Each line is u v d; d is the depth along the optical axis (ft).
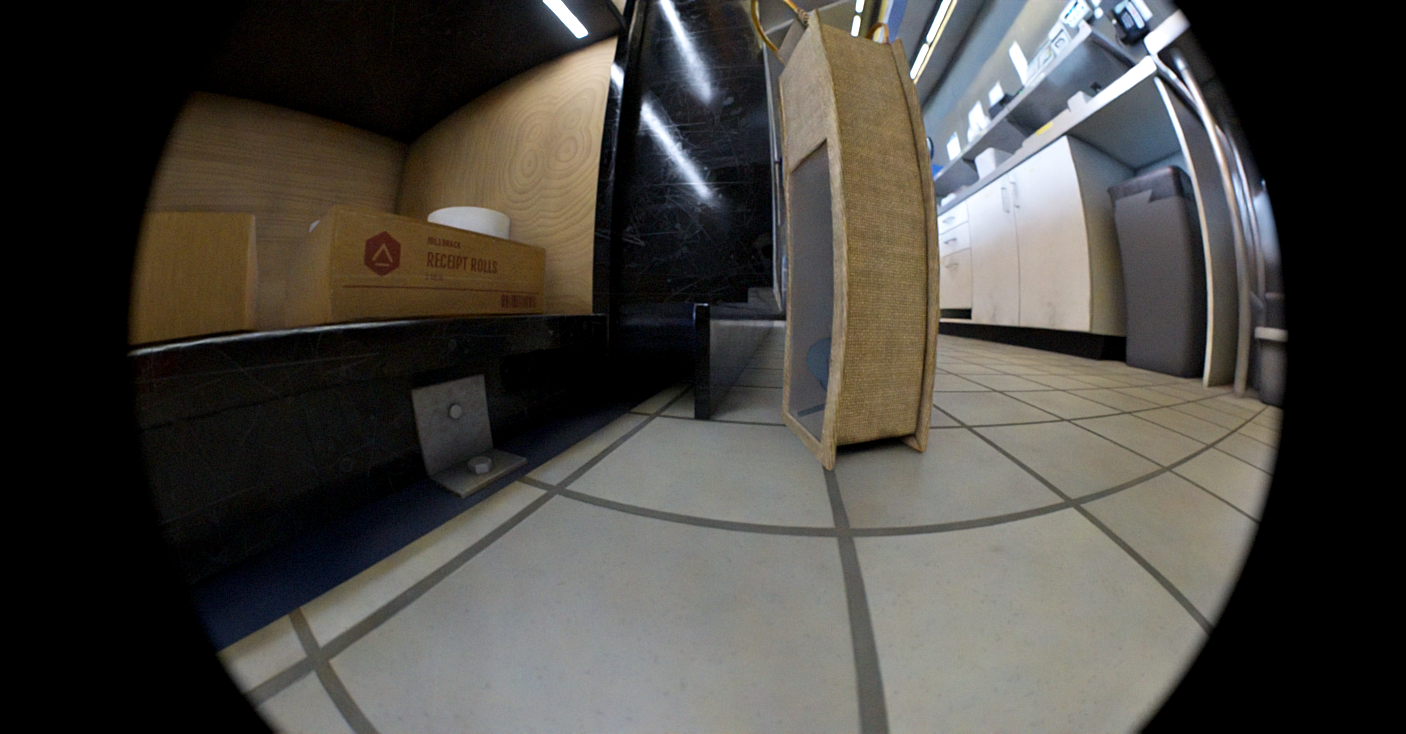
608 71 0.855
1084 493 0.315
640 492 0.558
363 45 0.367
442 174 1.086
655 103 0.922
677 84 0.897
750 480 0.612
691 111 0.899
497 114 0.982
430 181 1.113
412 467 0.442
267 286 0.511
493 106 0.986
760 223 0.893
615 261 0.951
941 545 0.344
